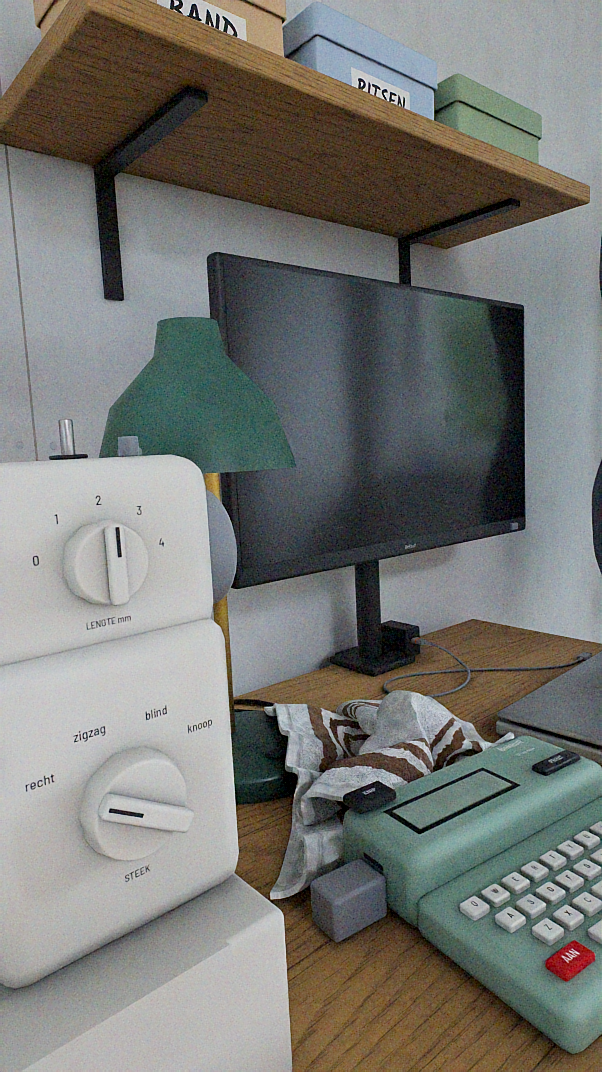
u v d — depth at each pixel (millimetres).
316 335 678
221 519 325
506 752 504
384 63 672
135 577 259
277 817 526
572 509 1343
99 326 698
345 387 709
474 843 406
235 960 274
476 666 854
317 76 567
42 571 246
